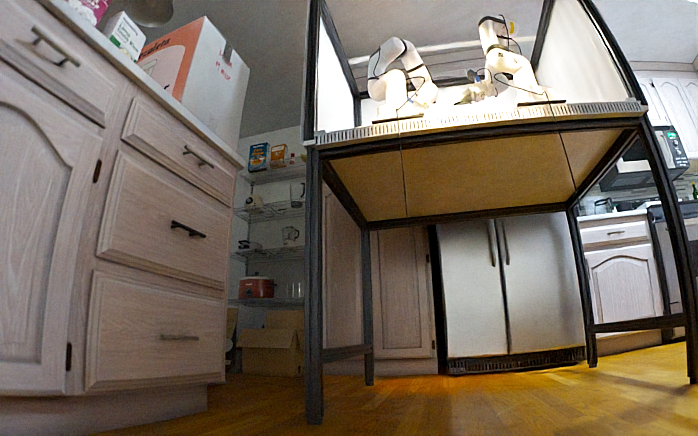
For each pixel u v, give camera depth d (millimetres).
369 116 2244
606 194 2492
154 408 814
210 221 1048
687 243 745
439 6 2160
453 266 1944
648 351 1495
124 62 717
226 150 1162
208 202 1079
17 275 452
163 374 767
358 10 2222
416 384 1654
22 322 447
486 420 832
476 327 1807
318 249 1065
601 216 1917
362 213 1835
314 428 869
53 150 546
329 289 2330
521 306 1764
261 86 2991
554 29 1516
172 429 758
